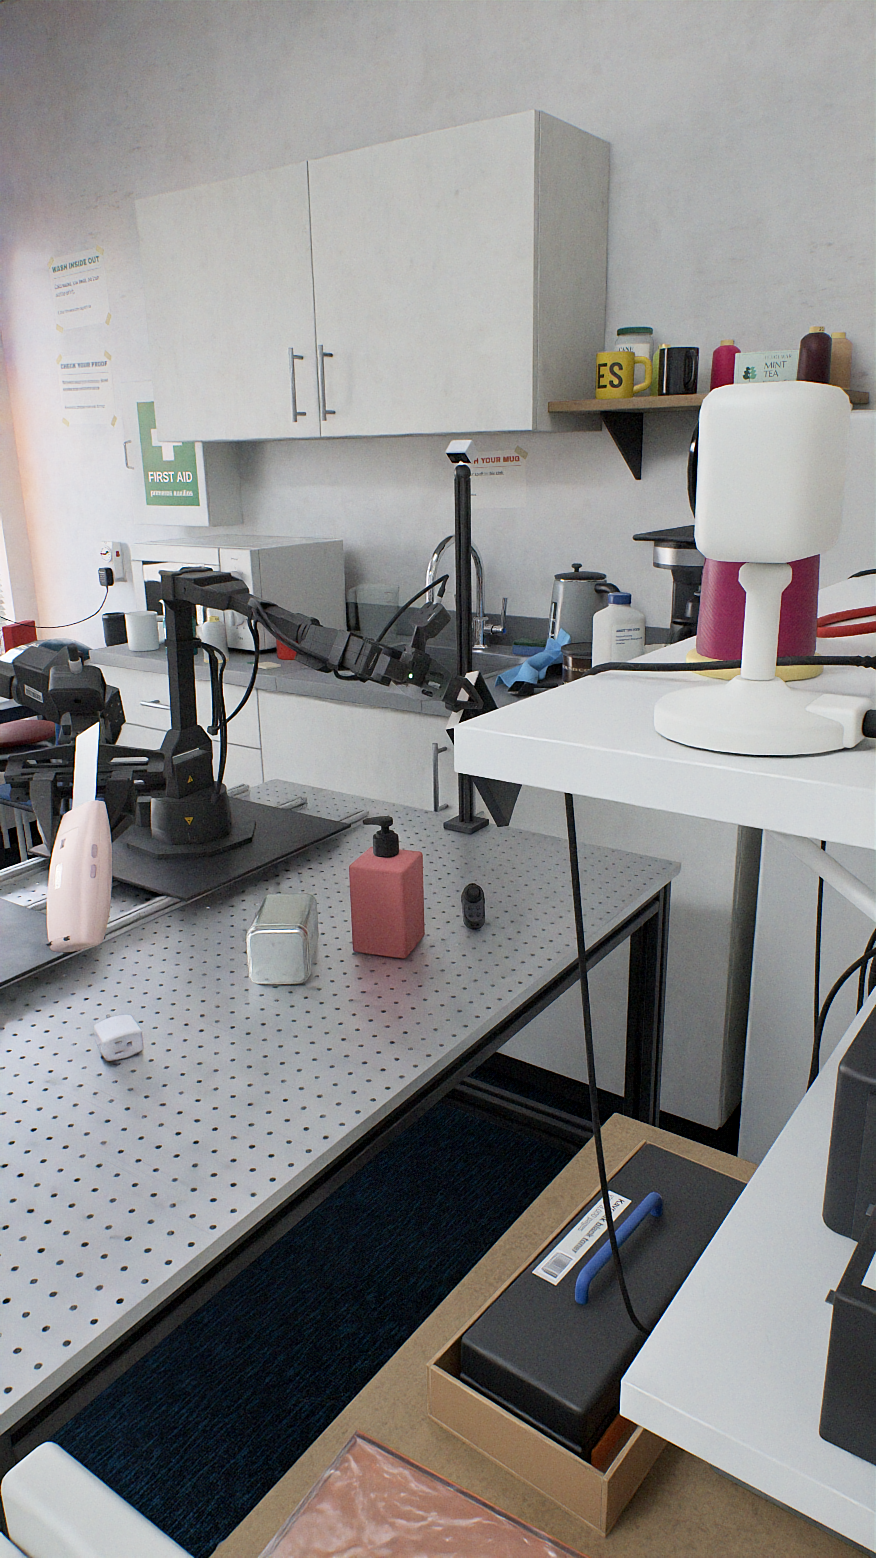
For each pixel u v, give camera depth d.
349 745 2.411
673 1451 0.750
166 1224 0.924
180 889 1.573
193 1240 0.905
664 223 2.296
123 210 3.207
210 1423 1.604
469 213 2.204
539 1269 0.828
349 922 1.514
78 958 1.420
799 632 0.465
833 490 0.351
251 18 2.771
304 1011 1.274
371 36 2.586
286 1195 0.979
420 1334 0.854
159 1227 0.921
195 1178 0.983
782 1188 0.551
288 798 2.067
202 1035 1.225
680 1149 1.073
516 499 2.678
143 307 3.261
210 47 2.870
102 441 3.527
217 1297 1.844
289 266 2.505
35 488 3.798
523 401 2.242
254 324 2.611
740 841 1.935
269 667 2.542
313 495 3.060
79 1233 0.916
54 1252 0.894
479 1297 0.890
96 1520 0.467
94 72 3.134
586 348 2.374
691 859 1.980
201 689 2.655
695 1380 0.439
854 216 2.083
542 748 0.383
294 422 2.616
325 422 2.561
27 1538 0.482
